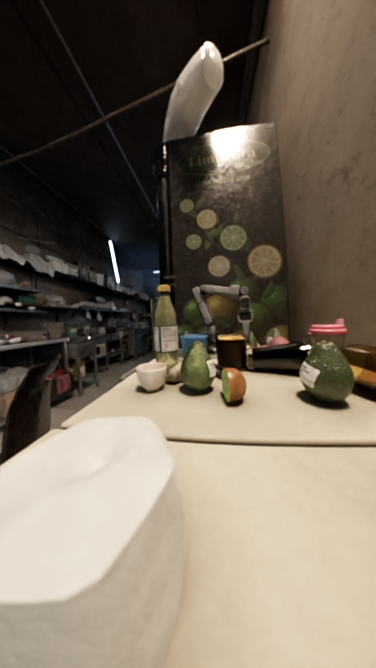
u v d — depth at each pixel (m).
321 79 0.488
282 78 0.721
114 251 4.398
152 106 1.506
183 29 1.041
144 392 0.301
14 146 1.744
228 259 0.754
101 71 1.233
